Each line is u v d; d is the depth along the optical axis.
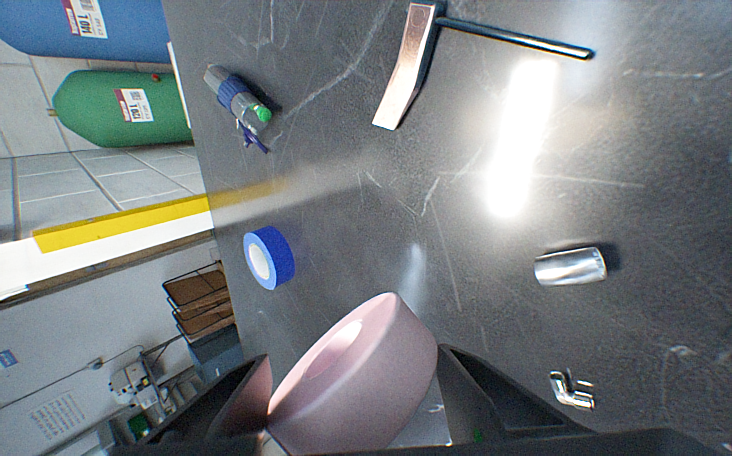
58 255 0.807
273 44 0.465
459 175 0.322
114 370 2.899
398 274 0.436
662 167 0.213
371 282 0.486
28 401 2.478
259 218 0.700
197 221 1.054
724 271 0.208
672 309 0.234
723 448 0.240
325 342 0.136
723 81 0.183
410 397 0.091
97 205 0.970
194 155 1.687
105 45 1.457
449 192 0.336
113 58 1.551
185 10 0.627
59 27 1.309
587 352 0.289
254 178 0.653
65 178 1.241
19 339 2.320
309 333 0.711
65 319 2.496
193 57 0.671
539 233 0.284
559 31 0.228
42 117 1.608
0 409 2.351
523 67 0.251
